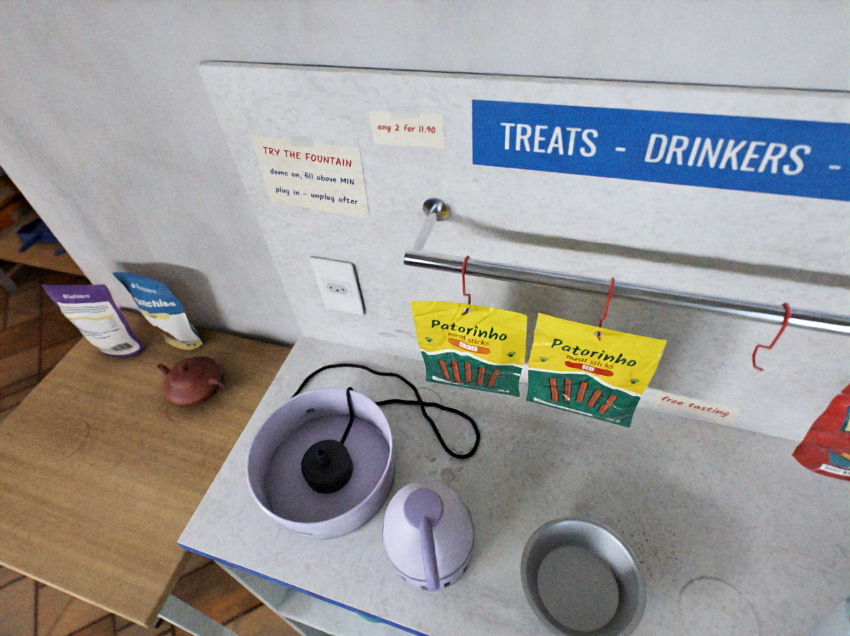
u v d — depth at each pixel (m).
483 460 0.775
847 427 0.548
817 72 0.439
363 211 0.692
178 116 0.705
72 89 0.731
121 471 0.886
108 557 0.790
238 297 0.991
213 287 0.993
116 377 1.027
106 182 0.862
